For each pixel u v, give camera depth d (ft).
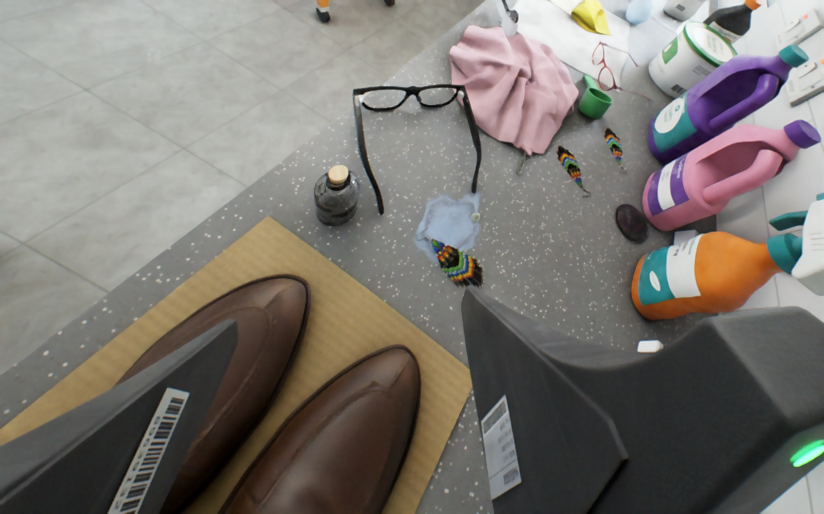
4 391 0.823
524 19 2.429
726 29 2.688
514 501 0.275
